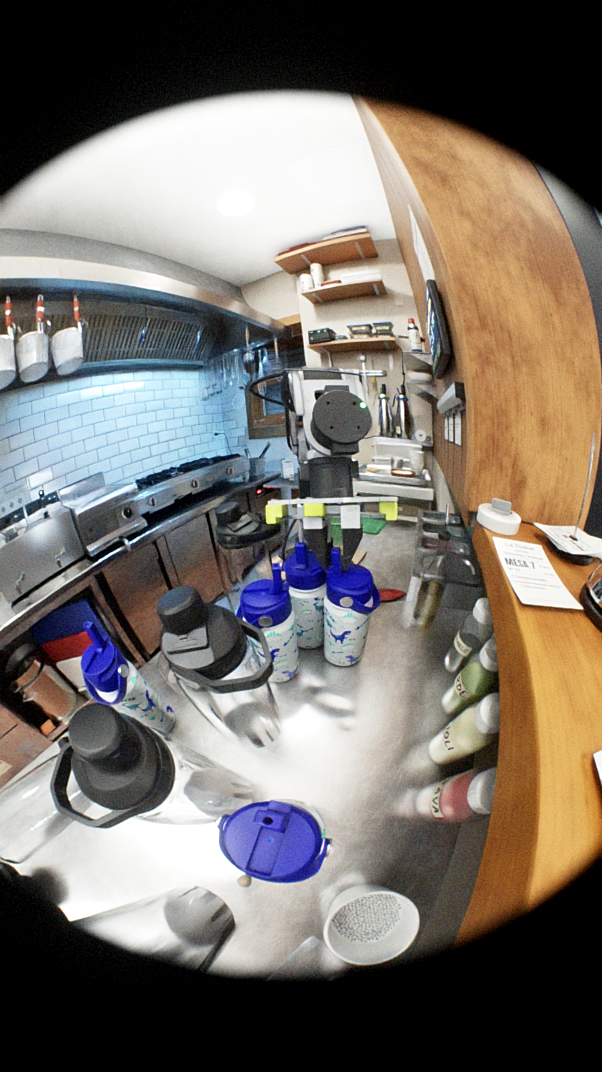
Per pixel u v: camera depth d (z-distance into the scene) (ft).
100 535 3.083
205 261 2.680
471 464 0.900
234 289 4.152
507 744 0.181
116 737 0.210
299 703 1.022
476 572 1.400
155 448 5.867
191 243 1.883
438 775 0.485
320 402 0.669
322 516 1.007
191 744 0.764
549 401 0.483
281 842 0.178
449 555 1.660
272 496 7.256
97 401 3.819
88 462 4.116
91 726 0.204
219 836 0.190
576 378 0.319
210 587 5.471
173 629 0.528
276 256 2.934
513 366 0.525
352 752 0.722
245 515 1.252
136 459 5.395
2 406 1.619
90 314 2.061
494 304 0.400
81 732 0.183
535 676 0.218
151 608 4.009
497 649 0.425
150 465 5.852
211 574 5.461
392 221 1.266
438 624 1.354
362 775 0.599
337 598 1.031
